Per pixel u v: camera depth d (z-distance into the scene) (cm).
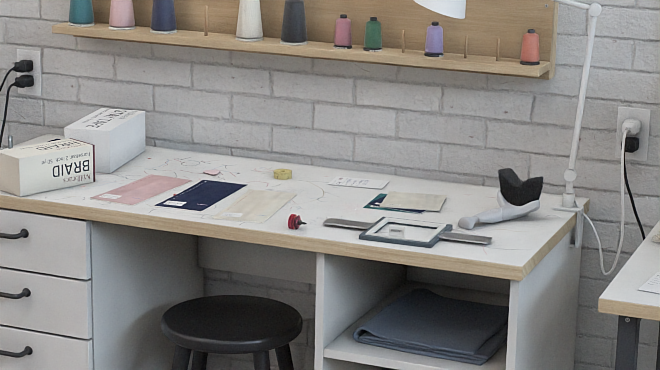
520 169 341.5
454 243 299.1
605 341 343.1
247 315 334.4
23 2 382.3
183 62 368.5
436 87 344.8
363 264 325.2
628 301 273.0
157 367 359.2
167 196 329.2
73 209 321.7
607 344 343.0
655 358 339.4
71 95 383.0
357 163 356.7
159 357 359.6
